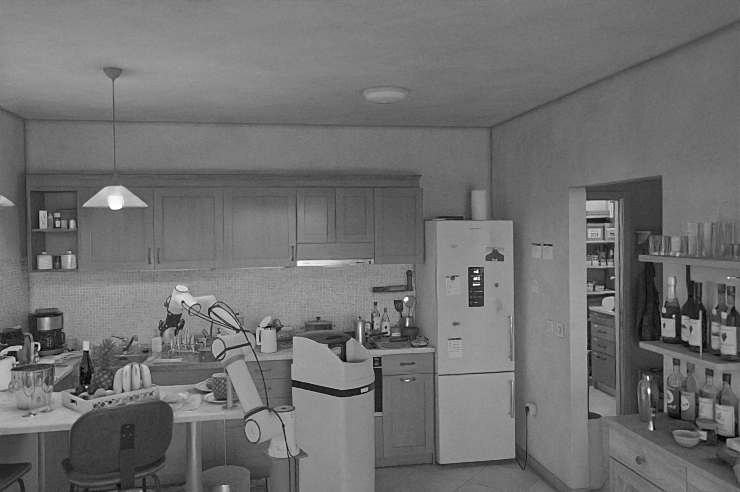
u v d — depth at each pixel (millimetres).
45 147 4786
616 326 5759
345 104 4313
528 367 4737
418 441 4722
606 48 3026
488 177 5413
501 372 4758
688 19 2617
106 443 2837
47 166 4790
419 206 4945
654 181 5690
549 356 4395
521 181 4808
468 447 4709
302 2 2352
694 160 2928
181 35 2737
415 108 4492
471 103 4335
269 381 4513
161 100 4111
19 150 4644
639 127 3337
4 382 3586
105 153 4861
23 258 4670
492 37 2820
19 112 4484
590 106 3815
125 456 2879
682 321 2844
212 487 3441
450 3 2383
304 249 4792
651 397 2863
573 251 4103
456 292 4675
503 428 4755
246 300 5059
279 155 5096
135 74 3417
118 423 2842
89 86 3692
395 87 3794
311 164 5142
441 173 5338
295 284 5127
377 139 5236
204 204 4663
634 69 3374
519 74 3520
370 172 5230
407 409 4704
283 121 4972
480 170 5399
